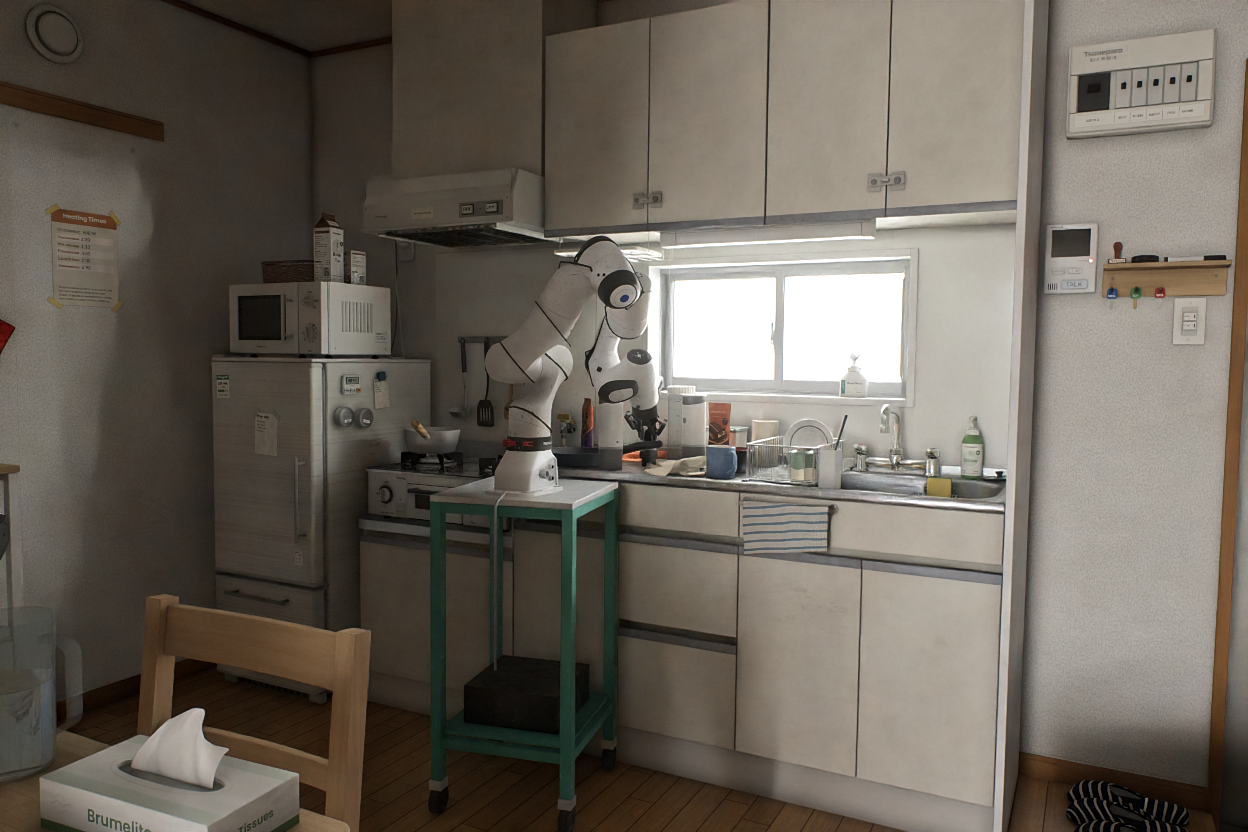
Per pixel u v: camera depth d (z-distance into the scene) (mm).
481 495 2277
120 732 2806
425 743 2751
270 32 3469
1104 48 2351
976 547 2135
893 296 2782
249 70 3438
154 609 1382
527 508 2208
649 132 2642
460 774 2550
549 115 2793
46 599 2844
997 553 2114
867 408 2737
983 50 2219
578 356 3191
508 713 2329
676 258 3000
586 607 2636
